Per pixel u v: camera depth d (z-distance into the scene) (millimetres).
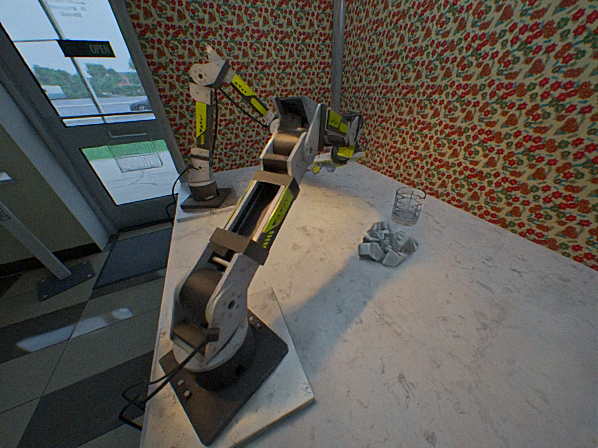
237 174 1062
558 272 465
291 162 307
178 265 525
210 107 612
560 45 431
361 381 308
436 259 512
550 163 487
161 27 765
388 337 360
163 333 362
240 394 274
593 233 456
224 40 854
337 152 603
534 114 490
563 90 443
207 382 264
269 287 437
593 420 265
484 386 298
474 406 280
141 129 1908
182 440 250
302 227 647
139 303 1433
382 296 429
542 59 458
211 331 223
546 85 462
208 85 582
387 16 763
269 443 258
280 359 316
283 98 314
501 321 377
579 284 437
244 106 1001
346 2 923
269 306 399
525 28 468
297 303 422
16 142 1377
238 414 269
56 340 1236
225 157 1081
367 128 1009
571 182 466
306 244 577
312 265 509
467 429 262
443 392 294
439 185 751
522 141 521
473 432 260
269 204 338
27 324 1329
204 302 232
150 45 776
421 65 698
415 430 263
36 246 1467
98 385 1039
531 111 493
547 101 467
